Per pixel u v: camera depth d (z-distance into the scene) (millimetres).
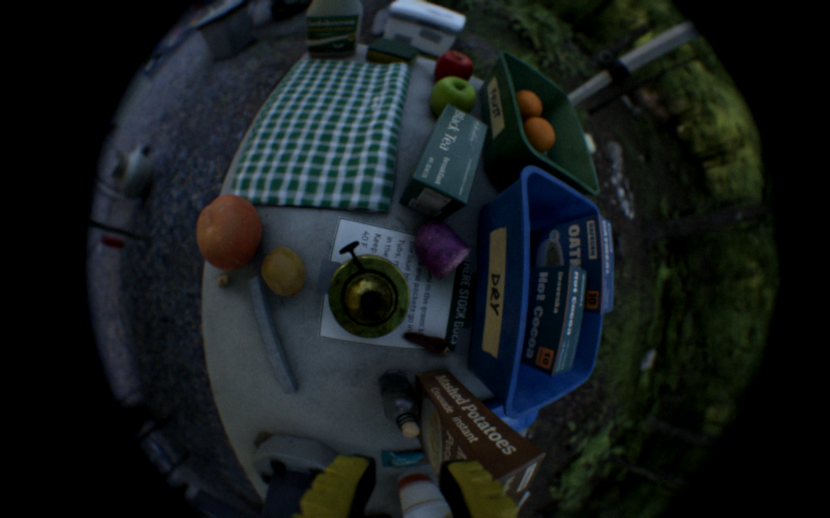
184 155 500
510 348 180
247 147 173
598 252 187
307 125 209
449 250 212
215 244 112
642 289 2527
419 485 174
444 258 211
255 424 143
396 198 252
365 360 219
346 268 186
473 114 316
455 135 205
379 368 224
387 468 201
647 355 2355
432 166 190
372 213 240
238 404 139
